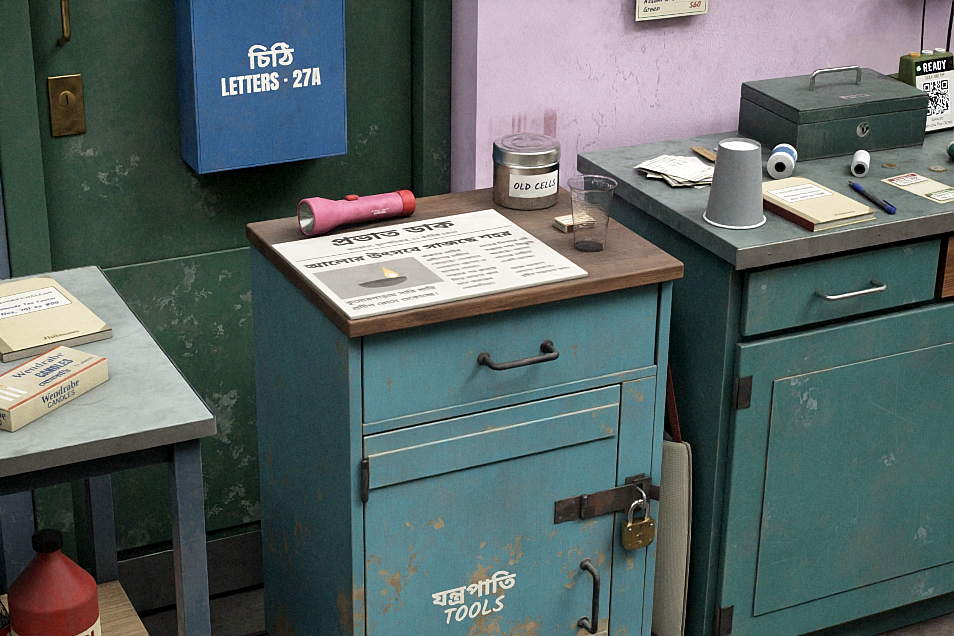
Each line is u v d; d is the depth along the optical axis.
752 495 2.648
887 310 2.657
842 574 2.794
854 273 2.576
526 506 2.503
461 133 2.827
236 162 2.665
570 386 2.460
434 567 2.470
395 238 2.505
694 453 2.670
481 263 2.420
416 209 2.633
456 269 2.399
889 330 2.649
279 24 2.614
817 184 2.655
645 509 2.583
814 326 2.604
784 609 2.769
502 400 2.417
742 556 2.686
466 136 2.812
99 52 2.597
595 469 2.534
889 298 2.625
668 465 2.675
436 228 2.543
